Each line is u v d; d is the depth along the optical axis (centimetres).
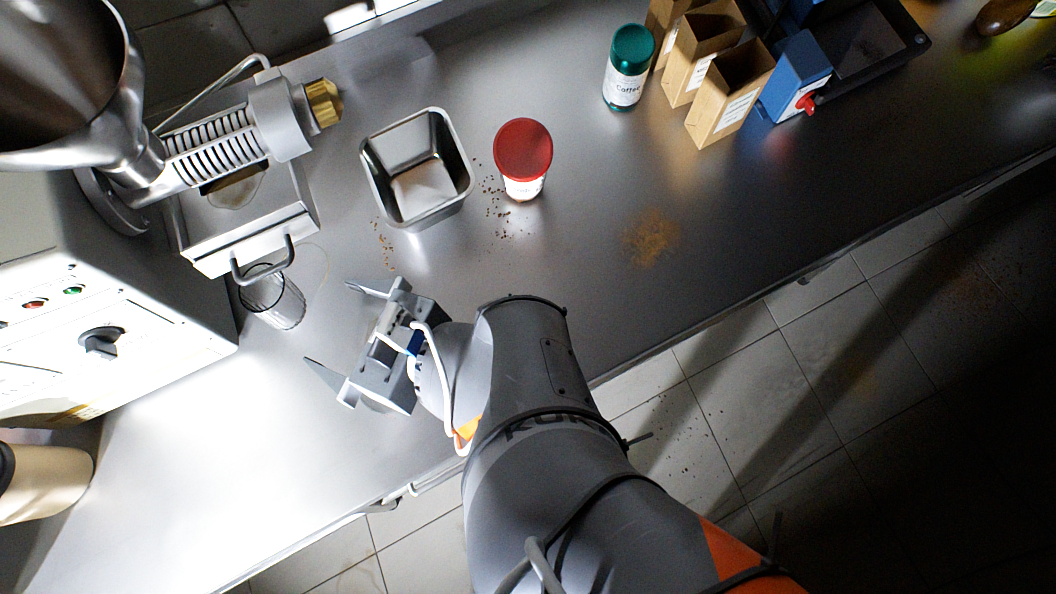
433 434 82.0
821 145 97.4
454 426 60.3
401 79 101.2
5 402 68.5
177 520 78.3
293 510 78.7
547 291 88.9
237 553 77.0
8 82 54.8
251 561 76.7
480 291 88.9
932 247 178.5
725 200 94.1
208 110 90.5
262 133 62.6
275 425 82.3
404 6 94.1
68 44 55.6
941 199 159.1
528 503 34.4
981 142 97.6
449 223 92.5
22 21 54.3
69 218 55.2
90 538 77.8
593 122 98.7
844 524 153.2
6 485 68.8
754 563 26.9
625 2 106.9
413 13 93.4
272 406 83.1
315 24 89.1
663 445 159.2
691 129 96.8
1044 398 164.7
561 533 31.5
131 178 59.3
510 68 102.1
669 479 156.4
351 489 79.6
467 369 57.1
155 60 82.1
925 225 180.9
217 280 84.1
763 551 151.0
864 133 98.2
